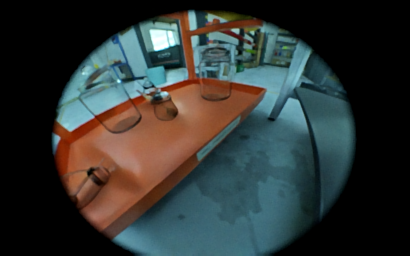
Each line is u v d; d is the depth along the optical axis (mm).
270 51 3472
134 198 126
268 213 226
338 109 208
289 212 216
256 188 285
